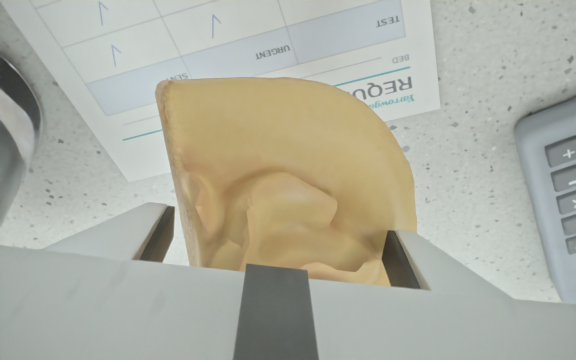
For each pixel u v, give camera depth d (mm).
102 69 194
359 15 181
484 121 218
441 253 117
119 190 244
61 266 60
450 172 240
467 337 57
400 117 214
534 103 211
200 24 182
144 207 121
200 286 60
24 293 54
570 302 290
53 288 56
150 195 247
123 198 248
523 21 185
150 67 194
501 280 306
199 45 188
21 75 197
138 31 183
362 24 183
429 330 57
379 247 131
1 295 53
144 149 224
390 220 129
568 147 209
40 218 257
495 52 194
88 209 253
